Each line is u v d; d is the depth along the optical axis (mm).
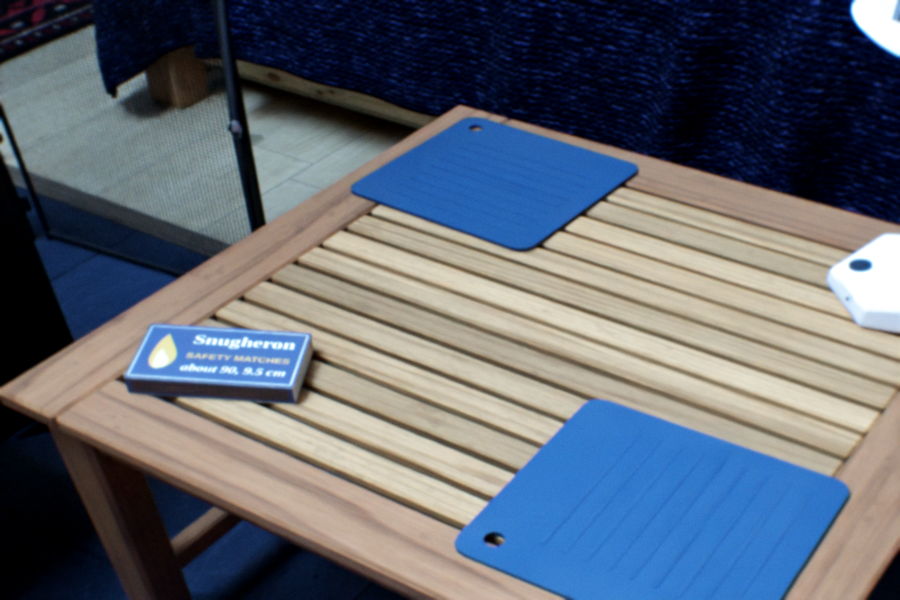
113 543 1029
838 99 1325
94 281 1622
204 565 1238
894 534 755
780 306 938
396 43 1627
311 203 1057
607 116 1535
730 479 788
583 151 1114
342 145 1913
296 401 858
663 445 813
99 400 859
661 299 946
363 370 884
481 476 799
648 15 1393
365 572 751
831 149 1382
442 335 914
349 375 879
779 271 976
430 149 1119
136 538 1013
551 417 853
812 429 831
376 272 978
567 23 1459
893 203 1394
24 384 873
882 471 798
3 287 1005
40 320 1060
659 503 771
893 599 1196
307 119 1979
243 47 1791
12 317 1031
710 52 1371
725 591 717
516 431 833
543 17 1465
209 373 852
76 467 940
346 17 1648
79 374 881
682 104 1421
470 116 1175
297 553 1249
